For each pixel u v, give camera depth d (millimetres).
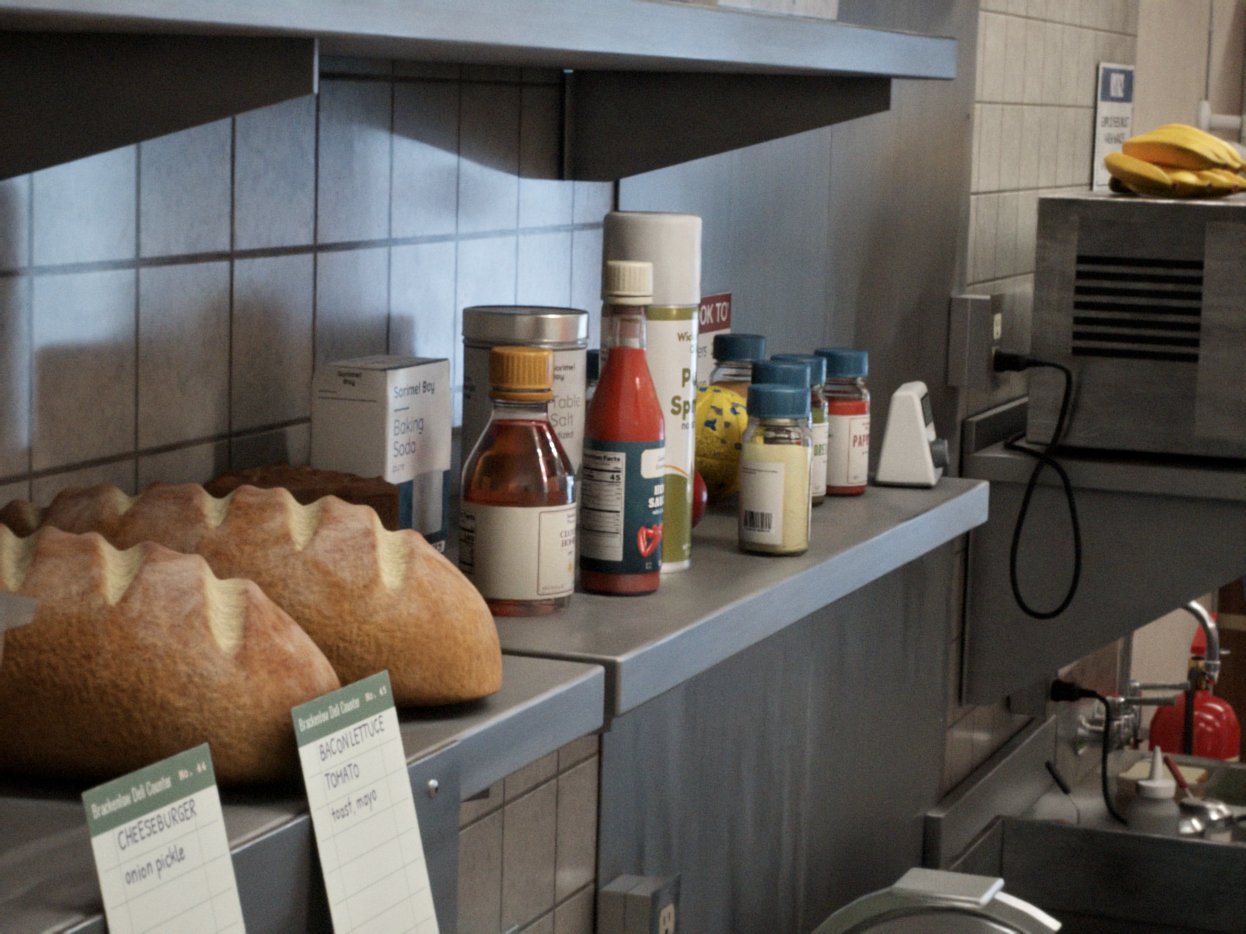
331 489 1532
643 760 2404
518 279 2081
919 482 2064
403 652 1239
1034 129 3633
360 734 1132
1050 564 3431
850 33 1841
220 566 1252
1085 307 3331
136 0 1008
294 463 1767
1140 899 3208
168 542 1265
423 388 1654
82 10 975
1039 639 3447
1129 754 4312
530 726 1304
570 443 1817
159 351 1601
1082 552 3415
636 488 1571
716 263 2485
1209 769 4269
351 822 1114
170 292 1608
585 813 2295
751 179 2559
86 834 1046
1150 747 4622
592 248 2215
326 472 1560
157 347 1599
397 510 1539
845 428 2003
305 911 1088
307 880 1088
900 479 2067
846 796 3016
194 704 1087
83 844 1032
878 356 3003
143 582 1113
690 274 1650
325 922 1106
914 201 3092
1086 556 3414
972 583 3469
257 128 1690
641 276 1566
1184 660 5083
